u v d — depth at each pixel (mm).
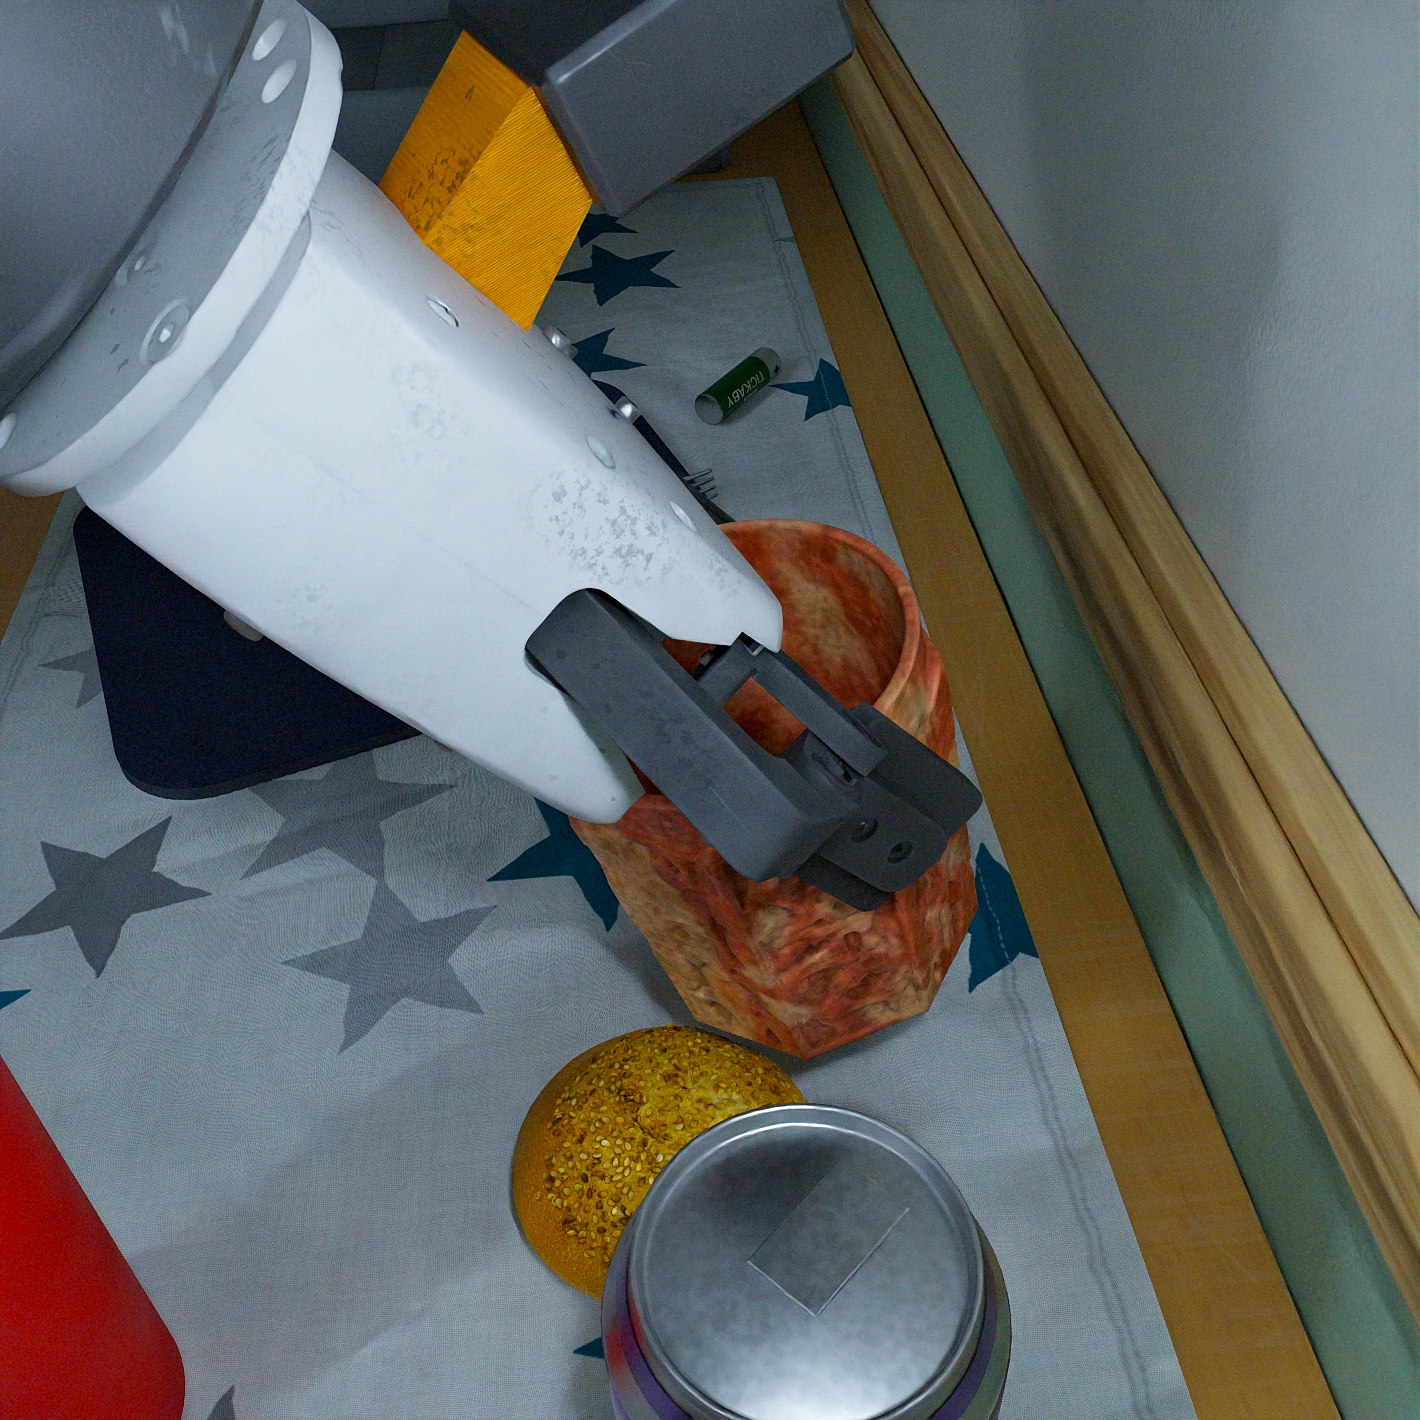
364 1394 326
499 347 192
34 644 534
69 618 541
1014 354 437
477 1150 371
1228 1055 366
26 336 148
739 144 875
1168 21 344
